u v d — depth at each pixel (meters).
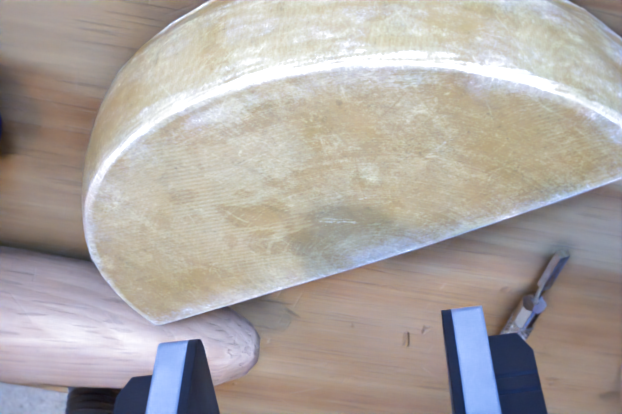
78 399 0.405
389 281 0.362
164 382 0.197
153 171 0.263
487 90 0.236
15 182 0.324
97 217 0.279
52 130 0.303
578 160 0.252
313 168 0.258
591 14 0.254
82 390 0.405
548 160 0.253
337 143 0.251
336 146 0.252
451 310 0.202
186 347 0.204
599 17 0.257
